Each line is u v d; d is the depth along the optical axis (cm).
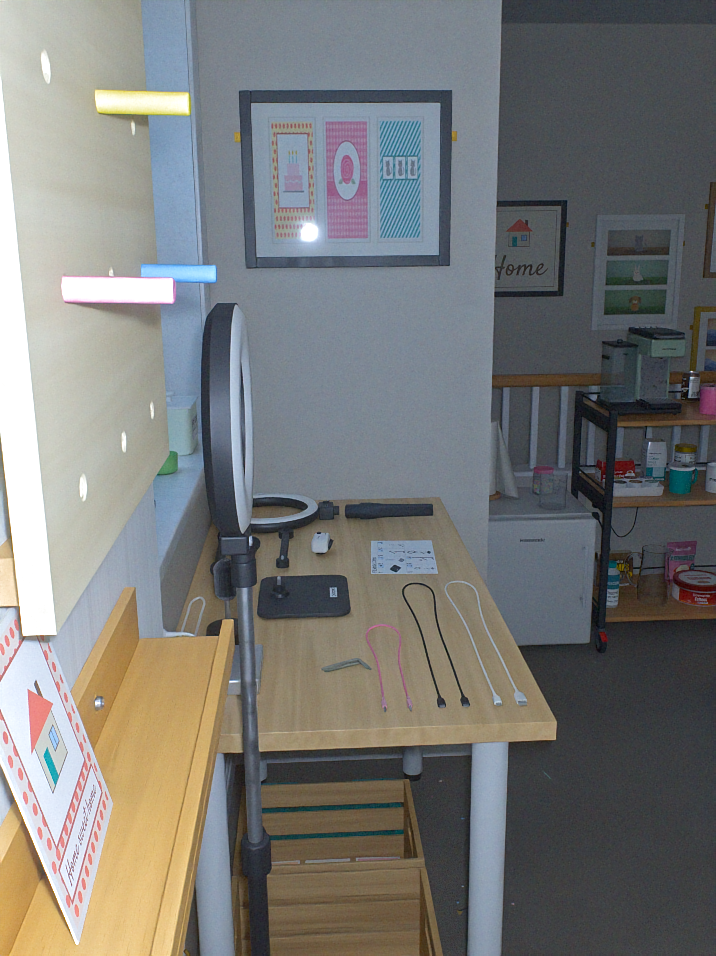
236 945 179.7
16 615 45.4
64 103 45.3
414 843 198.9
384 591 183.0
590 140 442.2
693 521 378.4
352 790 220.4
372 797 221.2
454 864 224.2
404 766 258.4
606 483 322.0
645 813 243.1
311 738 131.7
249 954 192.4
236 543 103.8
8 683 42.1
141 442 63.8
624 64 434.6
